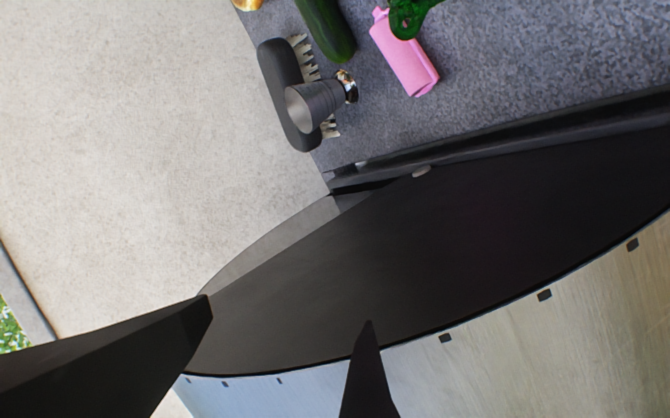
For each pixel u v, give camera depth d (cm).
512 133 32.2
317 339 17.6
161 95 60.6
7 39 51.5
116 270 57.9
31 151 53.3
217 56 63.9
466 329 13.5
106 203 57.5
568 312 13.0
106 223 57.5
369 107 48.3
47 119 54.2
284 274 29.2
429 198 29.2
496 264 15.9
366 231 29.3
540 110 29.8
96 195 57.0
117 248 58.0
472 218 21.7
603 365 13.4
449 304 15.0
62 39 54.8
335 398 15.6
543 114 33.0
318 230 36.9
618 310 13.0
